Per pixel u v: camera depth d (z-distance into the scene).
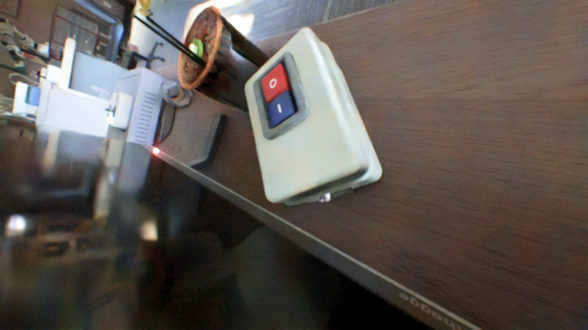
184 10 2.072
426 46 0.151
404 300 0.084
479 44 0.132
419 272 0.139
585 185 0.100
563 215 0.103
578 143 0.103
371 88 0.175
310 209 0.200
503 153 0.119
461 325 0.077
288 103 0.136
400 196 0.151
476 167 0.126
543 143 0.110
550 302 0.103
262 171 0.151
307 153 0.126
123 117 0.471
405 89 0.157
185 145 0.404
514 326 0.109
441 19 0.147
